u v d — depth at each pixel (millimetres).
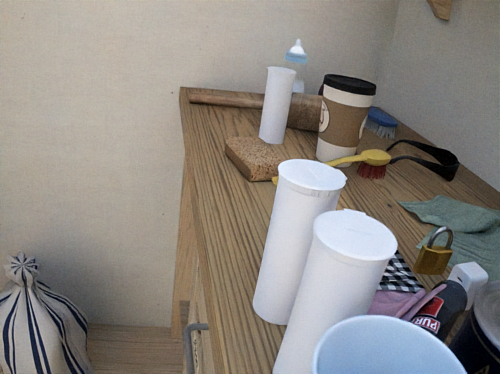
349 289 215
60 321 981
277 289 320
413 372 198
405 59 1023
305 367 247
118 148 1137
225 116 872
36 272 965
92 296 1348
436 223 514
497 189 676
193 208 564
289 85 706
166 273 1335
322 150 685
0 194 1153
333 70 1109
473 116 754
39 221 1205
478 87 737
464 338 194
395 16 1057
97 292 1342
